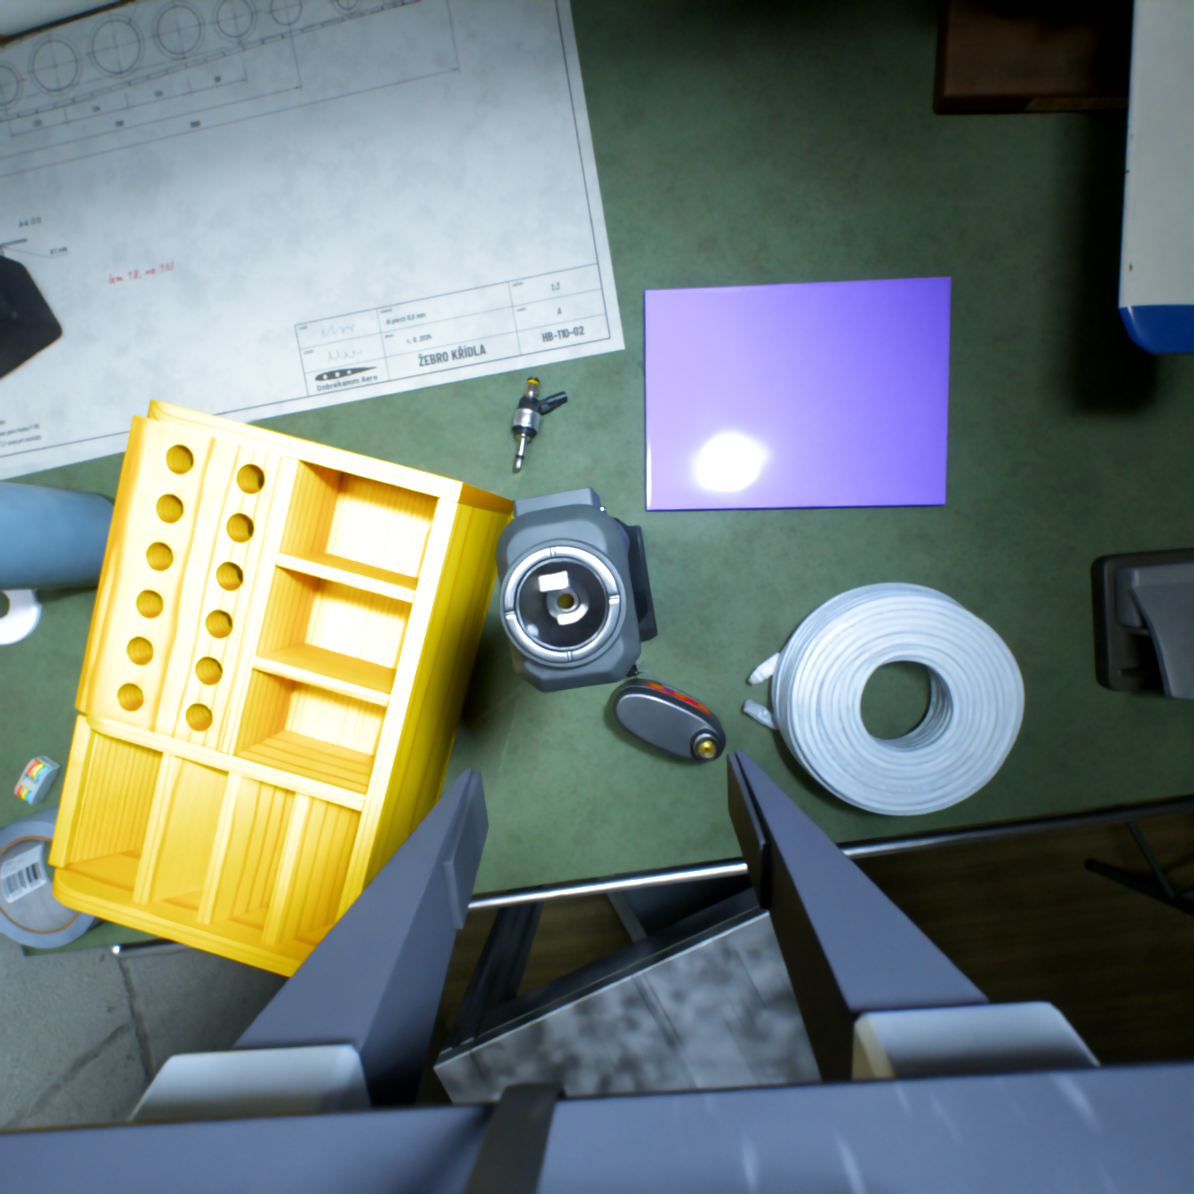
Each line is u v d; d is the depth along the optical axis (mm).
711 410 511
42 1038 620
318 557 421
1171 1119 52
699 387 511
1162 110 358
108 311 551
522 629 191
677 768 545
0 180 550
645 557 497
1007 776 525
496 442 536
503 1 509
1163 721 513
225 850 418
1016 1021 74
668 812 548
